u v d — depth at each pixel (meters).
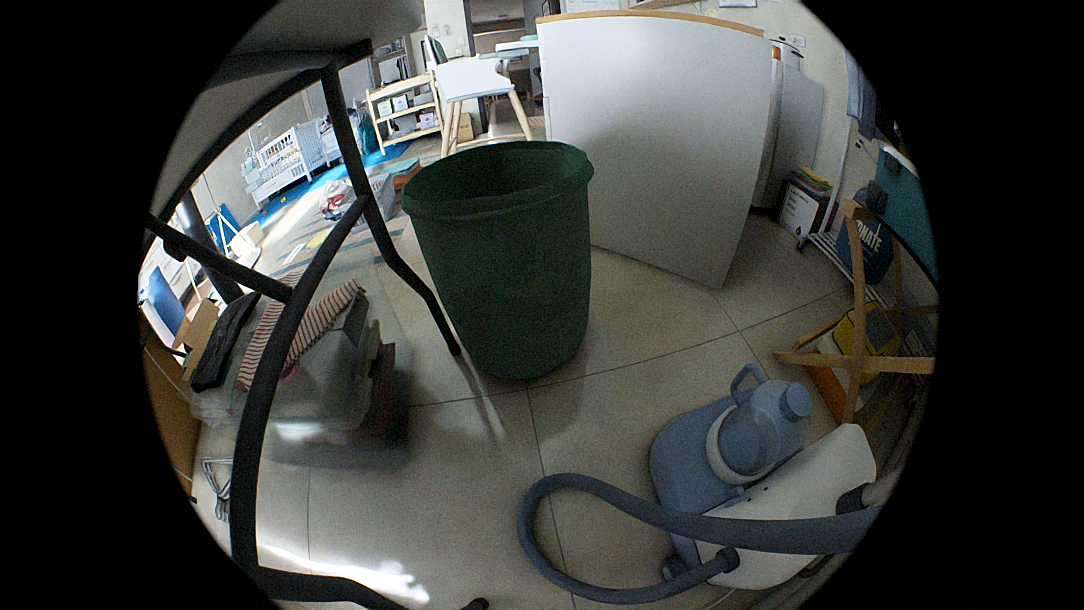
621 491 0.328
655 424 0.539
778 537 0.088
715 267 0.750
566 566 0.355
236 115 0.166
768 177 1.002
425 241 0.415
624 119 0.635
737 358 0.617
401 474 0.496
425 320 0.816
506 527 0.419
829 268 0.817
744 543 0.114
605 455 0.508
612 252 0.966
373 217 0.348
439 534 0.405
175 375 0.387
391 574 0.324
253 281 0.146
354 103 2.822
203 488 0.282
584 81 0.613
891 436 0.262
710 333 0.685
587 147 0.760
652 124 0.601
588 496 0.453
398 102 2.529
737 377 0.387
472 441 0.552
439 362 0.705
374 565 0.332
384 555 0.355
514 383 0.648
